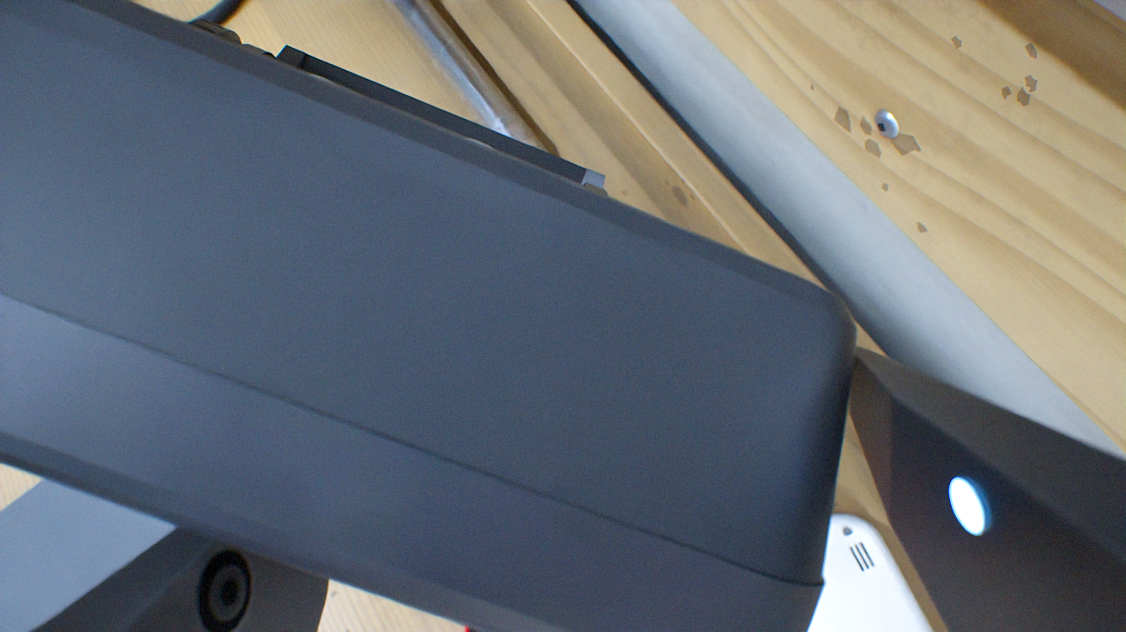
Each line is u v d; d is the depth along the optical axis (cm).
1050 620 6.4
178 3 59.2
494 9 53.5
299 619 9.3
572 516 7.7
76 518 42.8
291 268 7.6
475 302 7.9
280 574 9.0
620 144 45.2
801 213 38.5
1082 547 5.8
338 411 7.5
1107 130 17.7
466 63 49.2
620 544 7.8
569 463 7.8
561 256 8.1
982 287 25.1
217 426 7.3
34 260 7.3
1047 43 17.9
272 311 7.5
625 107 41.6
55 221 7.4
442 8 54.9
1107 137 17.8
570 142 48.6
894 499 8.9
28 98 7.5
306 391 7.5
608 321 8.1
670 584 7.8
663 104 46.5
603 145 48.2
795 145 35.3
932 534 8.2
